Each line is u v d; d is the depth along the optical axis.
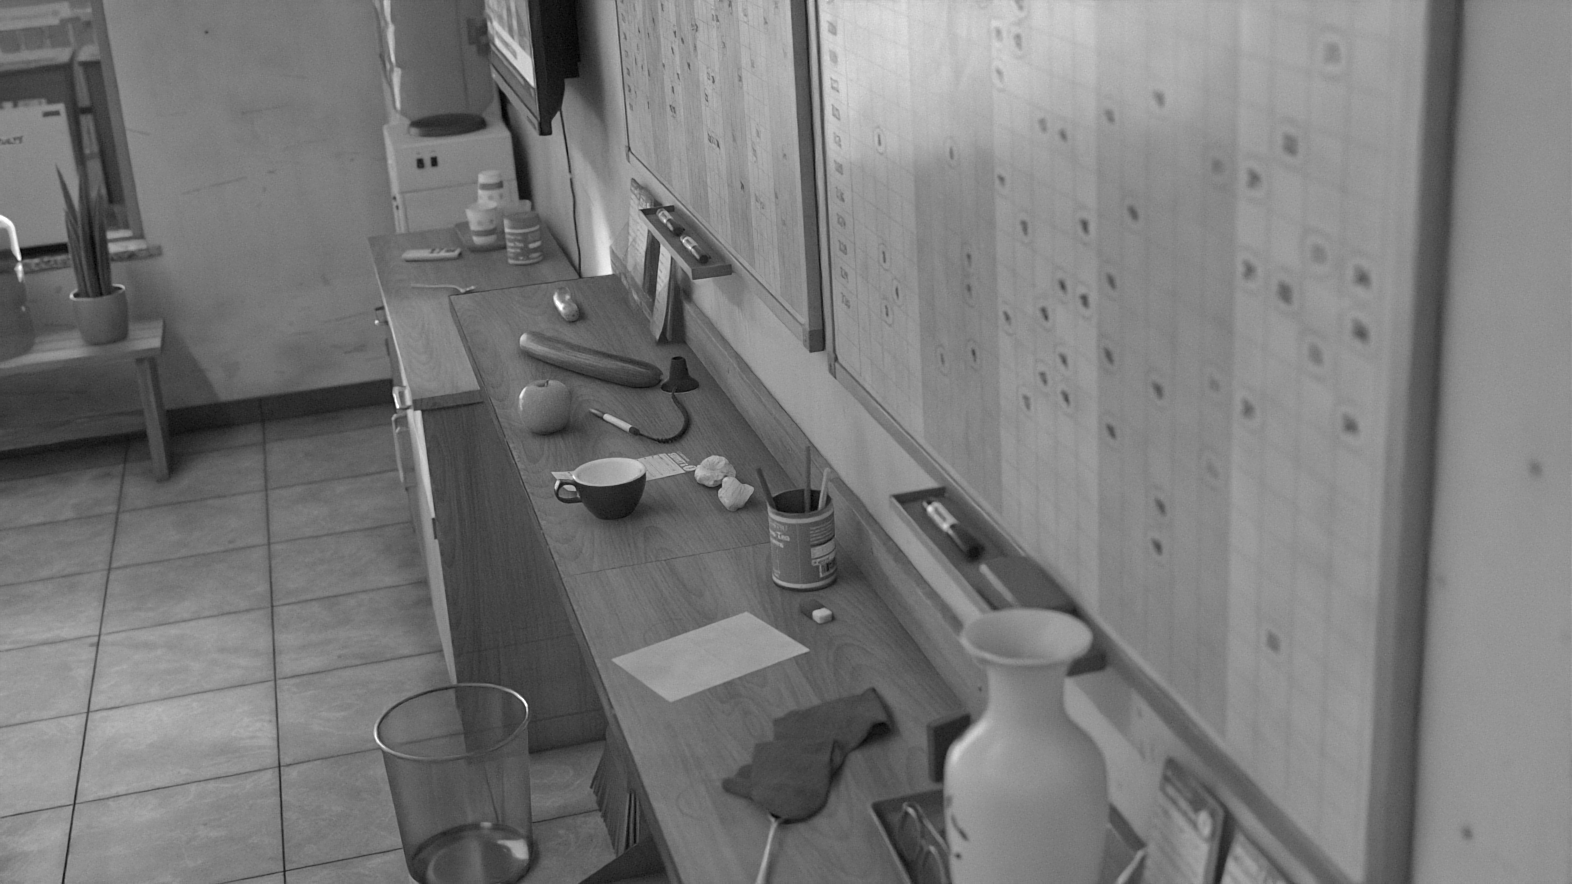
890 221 1.971
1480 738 1.083
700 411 2.841
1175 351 1.358
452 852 3.396
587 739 3.932
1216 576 1.346
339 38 5.638
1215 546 1.341
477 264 4.479
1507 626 1.041
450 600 3.759
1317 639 1.217
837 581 2.260
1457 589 1.084
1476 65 0.996
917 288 1.916
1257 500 1.269
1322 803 1.242
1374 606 1.143
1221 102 1.238
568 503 2.468
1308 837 1.268
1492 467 1.034
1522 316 0.989
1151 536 1.445
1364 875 1.194
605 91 3.695
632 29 3.231
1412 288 1.048
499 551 3.753
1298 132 1.149
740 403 2.811
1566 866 1.021
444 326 4.029
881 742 1.904
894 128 1.913
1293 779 1.277
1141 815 1.587
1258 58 1.183
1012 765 1.409
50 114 5.555
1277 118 1.171
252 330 5.838
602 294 3.453
